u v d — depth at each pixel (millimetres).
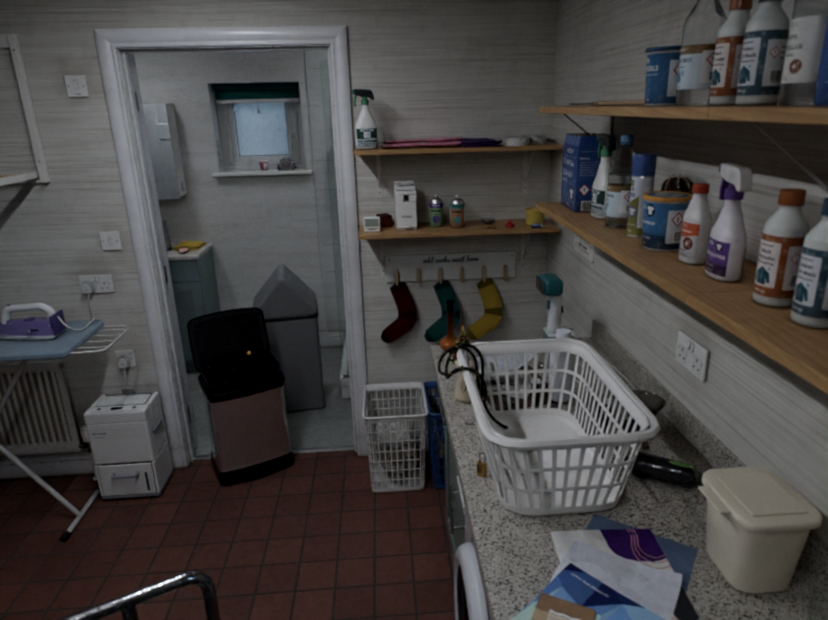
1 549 2544
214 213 4231
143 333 2866
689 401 1588
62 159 2591
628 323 1962
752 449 1322
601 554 1182
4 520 2724
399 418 2712
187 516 2720
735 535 1059
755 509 1042
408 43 2549
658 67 1338
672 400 1649
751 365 1311
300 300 3406
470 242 2846
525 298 2958
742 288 1102
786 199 957
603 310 2180
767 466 1272
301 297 3405
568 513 1306
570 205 1935
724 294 1071
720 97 1125
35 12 2408
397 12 2508
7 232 2671
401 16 2514
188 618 2175
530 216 2644
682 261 1286
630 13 1841
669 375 1694
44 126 2544
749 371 1319
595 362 1554
